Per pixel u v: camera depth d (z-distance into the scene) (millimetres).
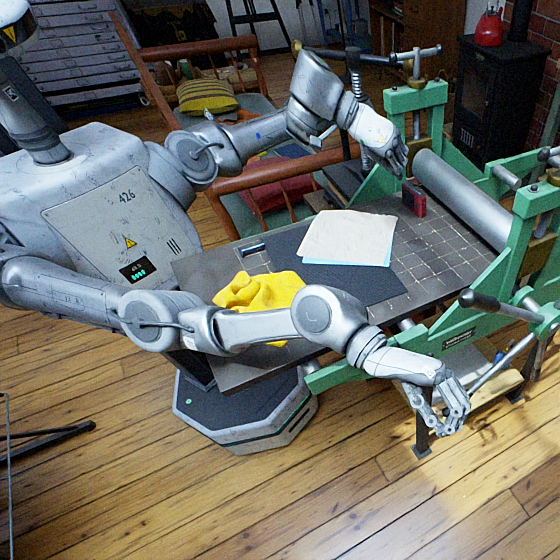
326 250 791
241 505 1325
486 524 1321
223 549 1243
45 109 644
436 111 856
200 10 3062
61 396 1541
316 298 388
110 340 1713
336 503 1342
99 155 620
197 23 3110
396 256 802
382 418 1541
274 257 778
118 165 638
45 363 1629
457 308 728
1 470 1361
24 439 1430
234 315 500
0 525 1258
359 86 998
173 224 771
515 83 2147
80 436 1446
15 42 484
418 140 889
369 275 759
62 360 1640
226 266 763
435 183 856
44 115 646
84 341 1704
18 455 1359
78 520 1276
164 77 2193
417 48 740
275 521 1299
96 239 658
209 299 710
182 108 1969
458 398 427
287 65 3716
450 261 800
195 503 1322
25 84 611
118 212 667
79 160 609
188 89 1994
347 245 803
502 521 1329
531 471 1438
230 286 640
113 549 1230
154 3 2916
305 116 649
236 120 1977
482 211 769
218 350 519
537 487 1403
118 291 519
